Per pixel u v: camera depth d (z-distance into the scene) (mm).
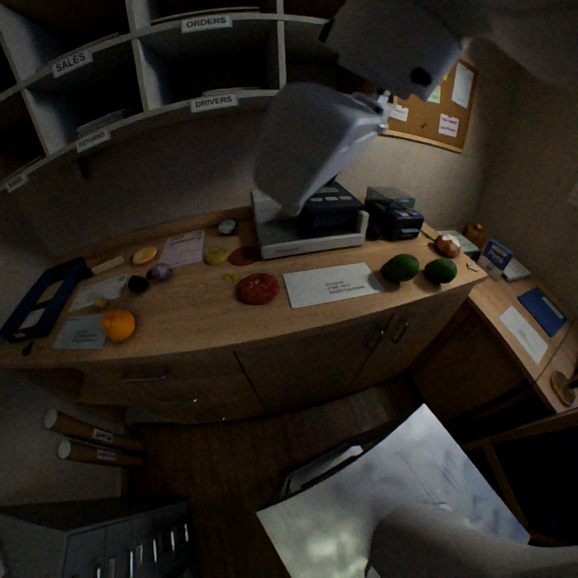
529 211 625
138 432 818
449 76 429
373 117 95
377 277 470
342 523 185
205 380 482
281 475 699
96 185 480
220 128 508
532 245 650
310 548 156
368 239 602
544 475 180
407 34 51
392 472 240
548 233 542
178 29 150
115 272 522
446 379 739
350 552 145
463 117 556
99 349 319
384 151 663
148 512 354
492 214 880
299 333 375
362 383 883
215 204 677
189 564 332
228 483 688
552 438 195
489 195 863
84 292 452
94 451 448
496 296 576
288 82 436
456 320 683
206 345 345
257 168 116
